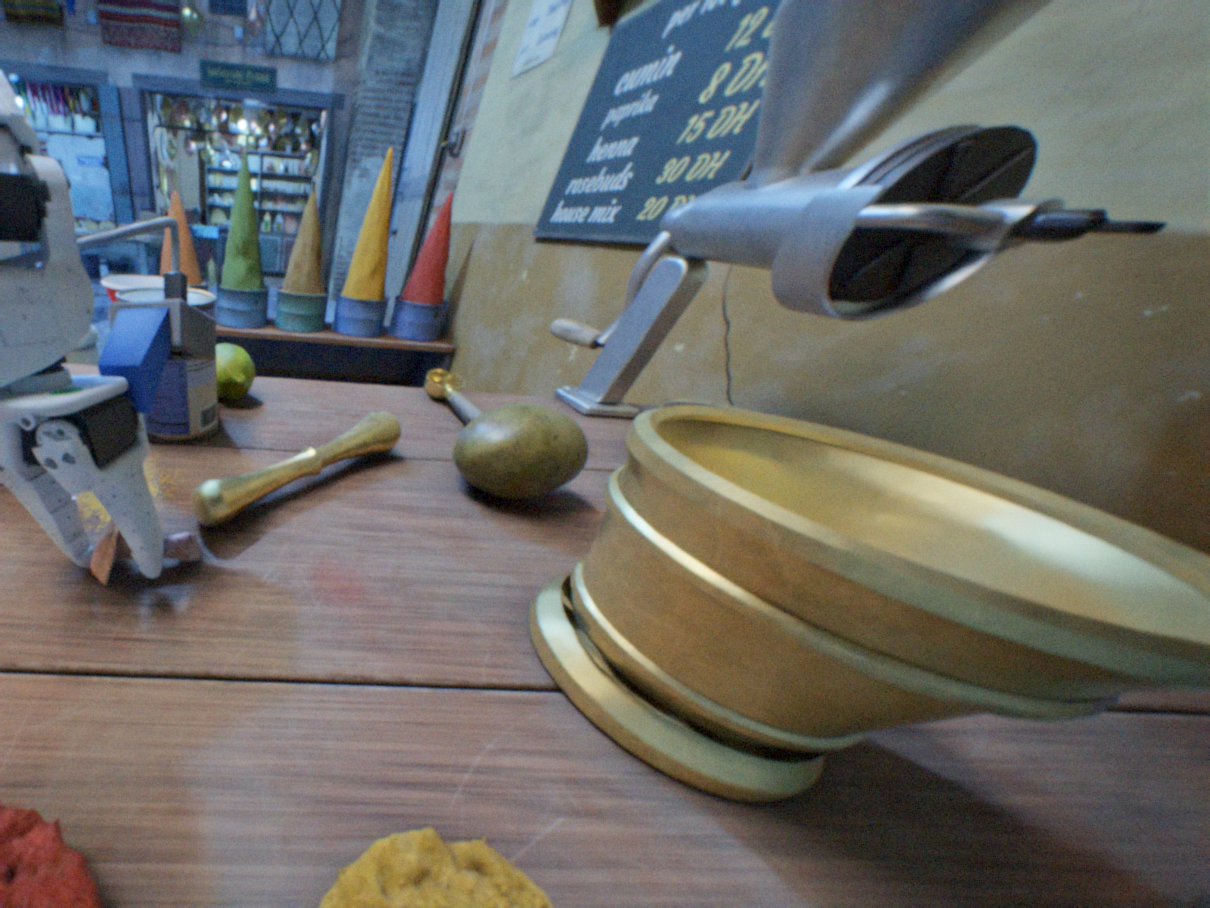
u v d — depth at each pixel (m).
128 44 4.900
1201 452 0.274
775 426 0.158
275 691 0.163
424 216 1.739
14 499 0.254
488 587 0.220
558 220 0.888
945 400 0.379
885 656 0.095
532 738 0.155
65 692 0.156
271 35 4.846
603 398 0.453
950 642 0.087
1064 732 0.173
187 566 0.217
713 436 0.164
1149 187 0.296
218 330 1.317
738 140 0.549
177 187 7.083
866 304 0.280
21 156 0.136
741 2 0.555
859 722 0.112
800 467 0.156
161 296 0.299
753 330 0.532
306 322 1.340
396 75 4.600
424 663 0.178
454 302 1.397
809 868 0.128
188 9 4.674
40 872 0.098
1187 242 0.282
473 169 1.316
